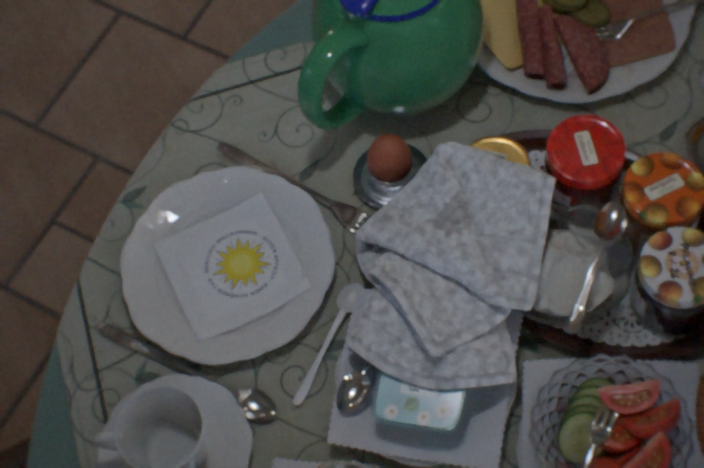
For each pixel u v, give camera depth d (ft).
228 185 4.148
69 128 7.305
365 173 4.174
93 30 7.604
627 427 3.548
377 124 4.262
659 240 3.648
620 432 3.581
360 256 3.962
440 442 3.692
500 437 3.657
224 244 4.081
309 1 4.521
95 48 7.551
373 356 3.679
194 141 4.297
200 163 4.256
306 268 3.997
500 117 4.231
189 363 3.935
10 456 4.868
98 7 7.678
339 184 4.172
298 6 4.516
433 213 3.785
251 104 4.343
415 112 4.088
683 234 3.650
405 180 4.052
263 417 3.816
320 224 4.039
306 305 3.923
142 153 7.184
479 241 3.788
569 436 3.587
